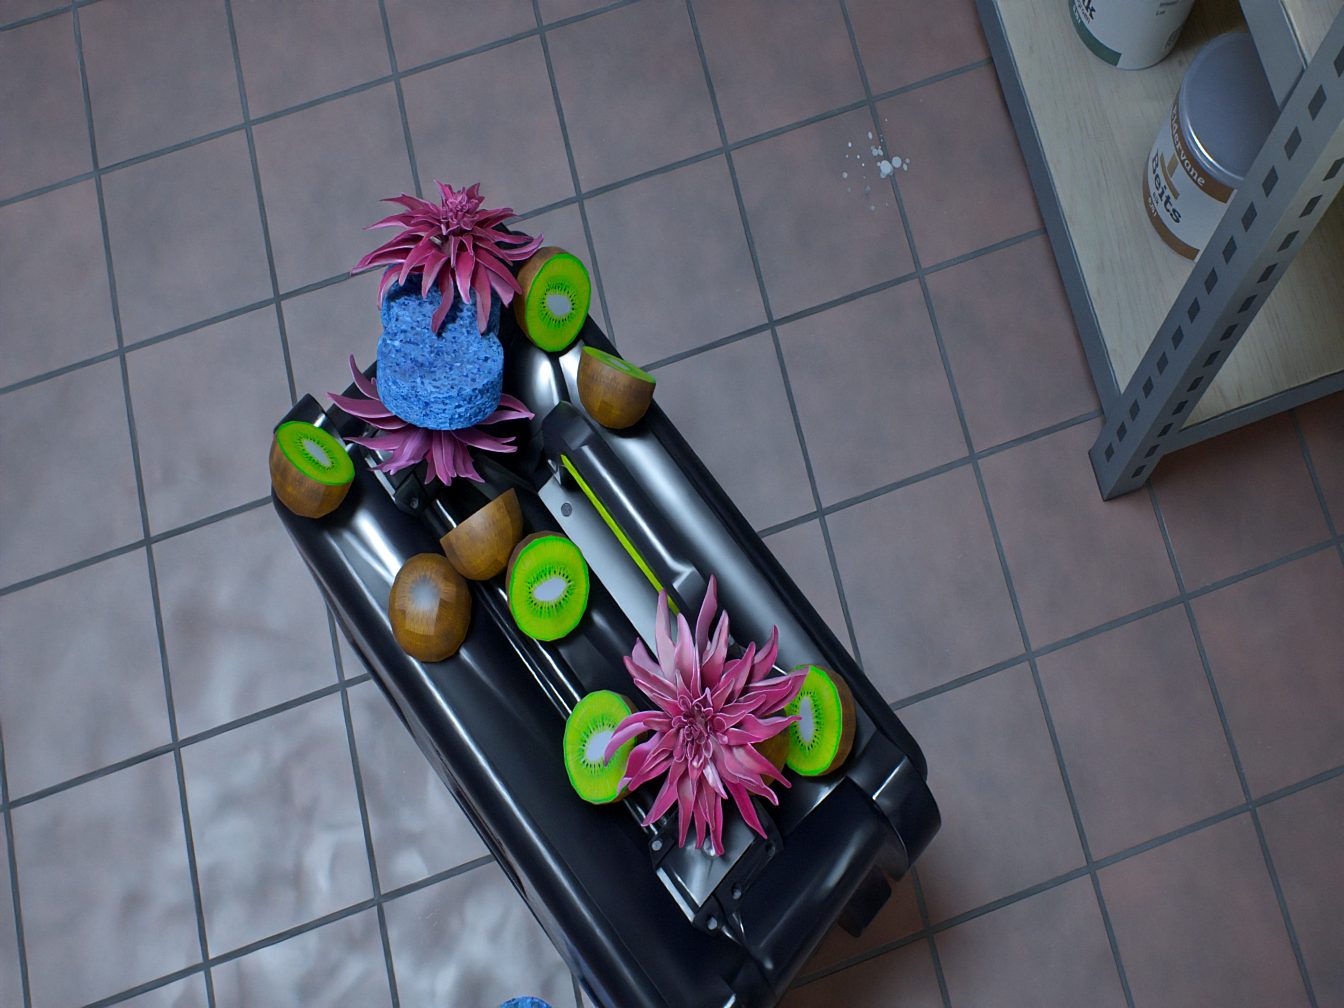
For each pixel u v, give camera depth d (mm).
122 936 1298
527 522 1049
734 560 1047
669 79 1513
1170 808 1328
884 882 1224
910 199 1480
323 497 1007
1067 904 1307
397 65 1516
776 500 1400
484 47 1522
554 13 1532
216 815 1324
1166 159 1305
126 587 1377
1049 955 1296
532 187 1482
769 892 985
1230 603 1376
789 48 1523
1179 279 1348
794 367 1434
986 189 1483
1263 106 1260
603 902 982
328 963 1292
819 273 1459
